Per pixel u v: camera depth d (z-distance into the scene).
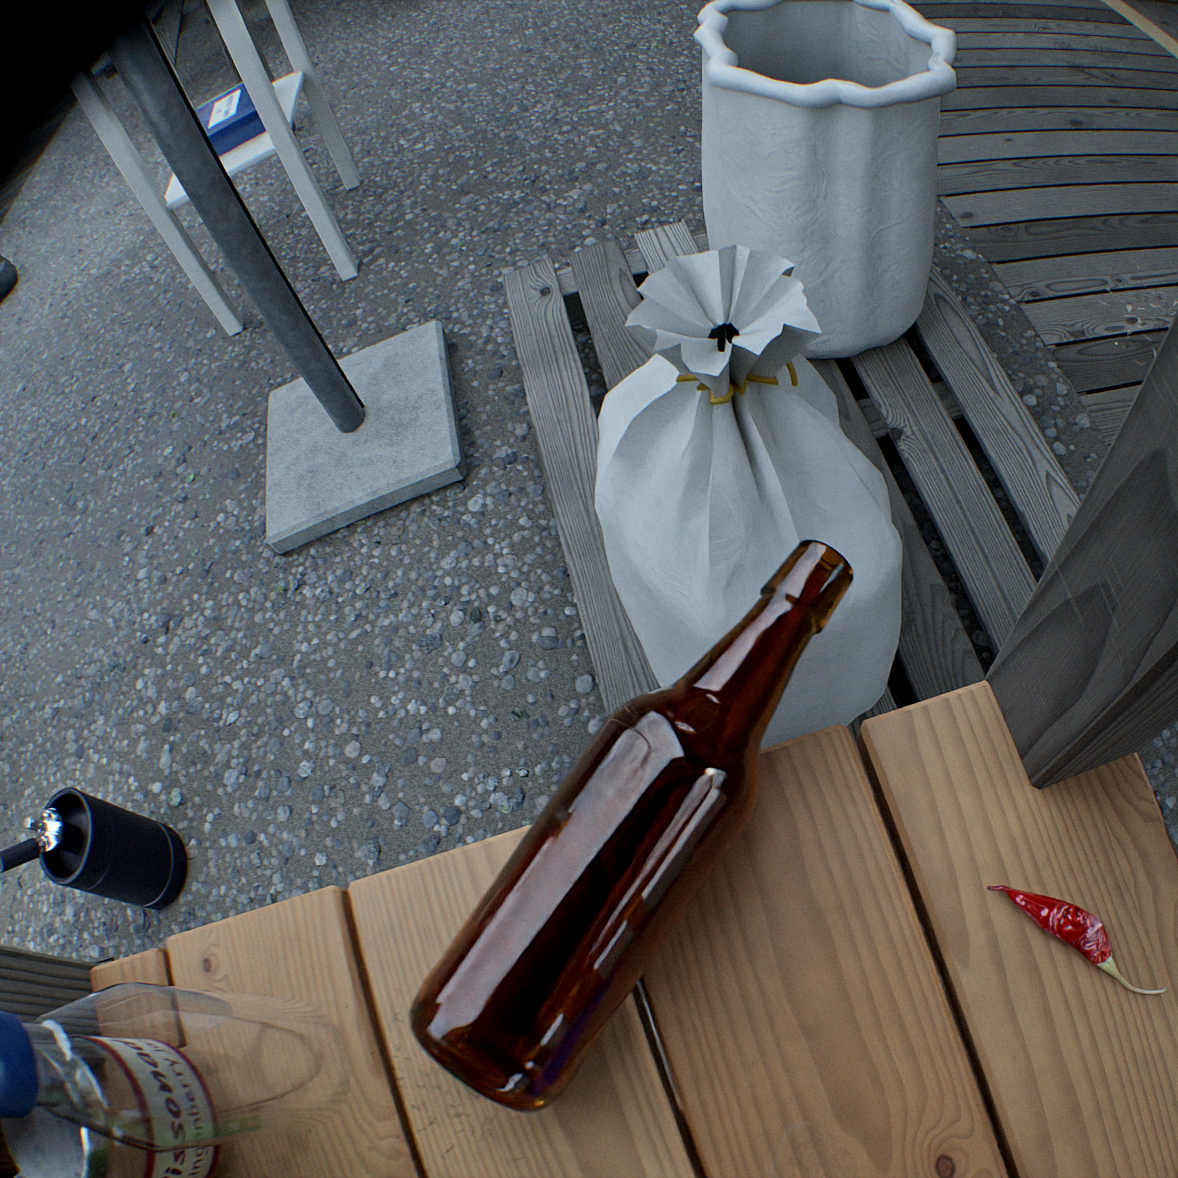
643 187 1.679
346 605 1.365
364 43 2.118
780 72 1.115
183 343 1.617
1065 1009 0.349
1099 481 0.236
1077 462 1.424
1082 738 0.310
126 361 1.622
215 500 1.452
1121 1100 0.335
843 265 1.117
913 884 0.381
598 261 1.442
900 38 0.969
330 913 0.366
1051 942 0.358
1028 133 1.752
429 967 0.359
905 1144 0.334
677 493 0.753
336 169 1.805
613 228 1.633
